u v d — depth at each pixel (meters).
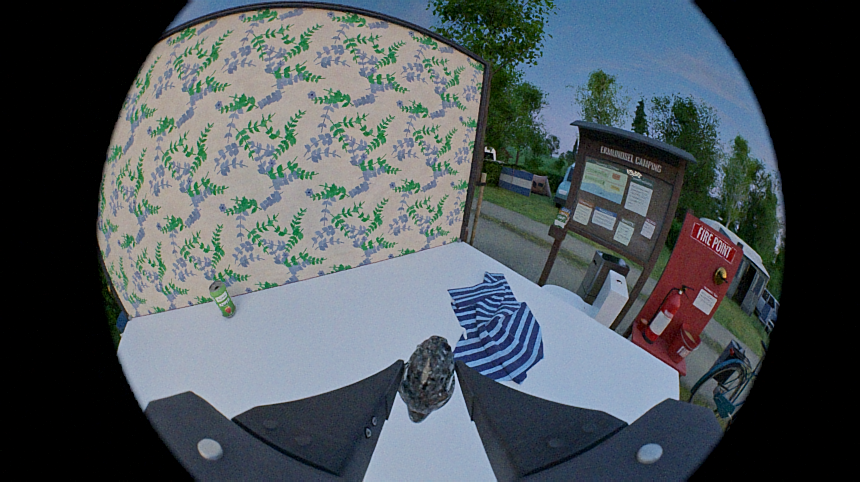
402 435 0.242
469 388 0.076
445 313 0.583
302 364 0.328
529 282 0.784
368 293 0.615
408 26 0.422
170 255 0.193
